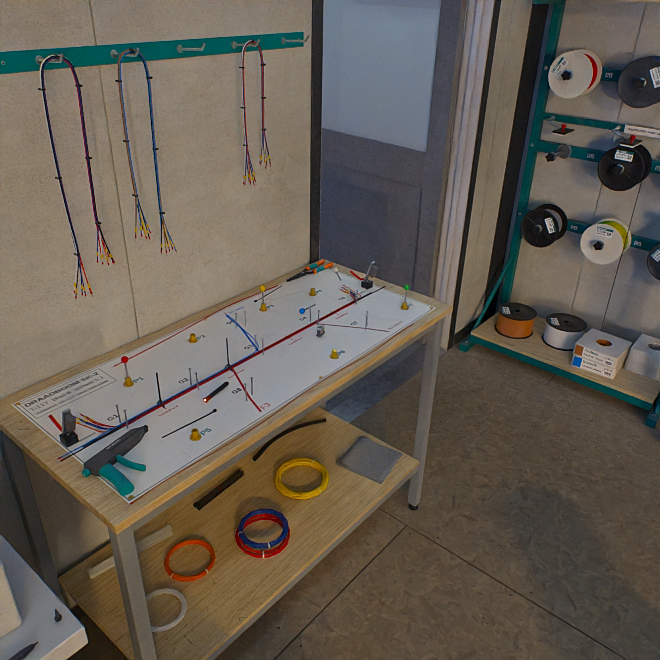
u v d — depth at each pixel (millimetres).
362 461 2214
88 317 1590
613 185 2848
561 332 3132
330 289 2026
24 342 1479
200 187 1724
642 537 2266
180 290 1794
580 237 3233
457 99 2808
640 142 2784
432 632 1920
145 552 1856
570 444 2711
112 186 1517
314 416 2443
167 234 1692
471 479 2509
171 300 1781
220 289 1916
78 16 1322
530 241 3211
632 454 2663
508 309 3301
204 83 1619
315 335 1766
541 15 2905
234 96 1708
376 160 3199
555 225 3094
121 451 1300
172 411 1448
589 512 2367
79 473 1264
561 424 2832
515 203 3398
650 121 2831
